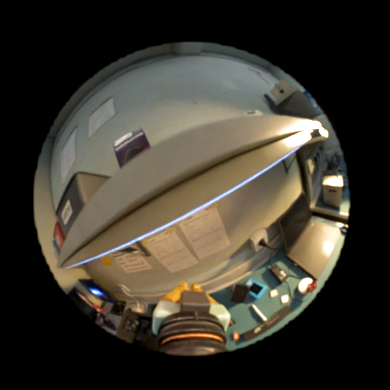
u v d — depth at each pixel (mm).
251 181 315
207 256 337
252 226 337
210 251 333
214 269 350
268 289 181
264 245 277
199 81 238
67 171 227
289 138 65
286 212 288
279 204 340
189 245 325
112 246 65
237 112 277
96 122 221
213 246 331
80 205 62
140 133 153
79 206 62
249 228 337
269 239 359
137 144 154
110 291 352
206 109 270
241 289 231
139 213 63
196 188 64
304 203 271
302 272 117
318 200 268
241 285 245
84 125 205
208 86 247
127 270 324
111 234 63
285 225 280
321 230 144
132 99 230
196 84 242
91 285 187
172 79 225
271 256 328
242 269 340
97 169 264
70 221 59
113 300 214
